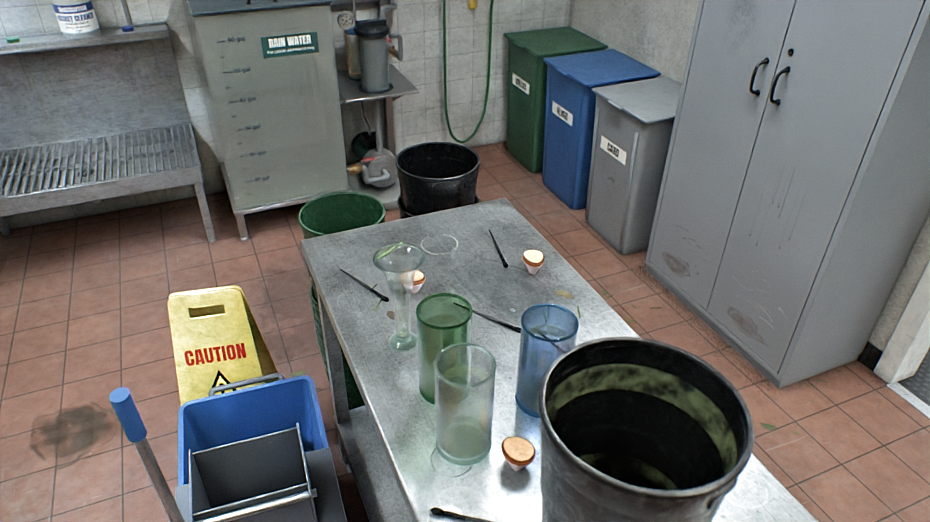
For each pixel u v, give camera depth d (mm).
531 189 3736
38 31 2942
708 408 863
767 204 2331
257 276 3036
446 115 3880
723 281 2626
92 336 2690
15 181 3037
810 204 2164
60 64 3038
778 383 2483
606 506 730
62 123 3172
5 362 2562
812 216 2167
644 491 692
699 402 873
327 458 1692
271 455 1620
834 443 2279
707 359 2615
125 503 2059
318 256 1668
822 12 1973
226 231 3346
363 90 3266
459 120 4041
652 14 3291
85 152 3270
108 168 3151
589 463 1006
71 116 3171
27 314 2799
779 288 2365
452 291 1556
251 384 1953
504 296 1542
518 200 3632
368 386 1303
